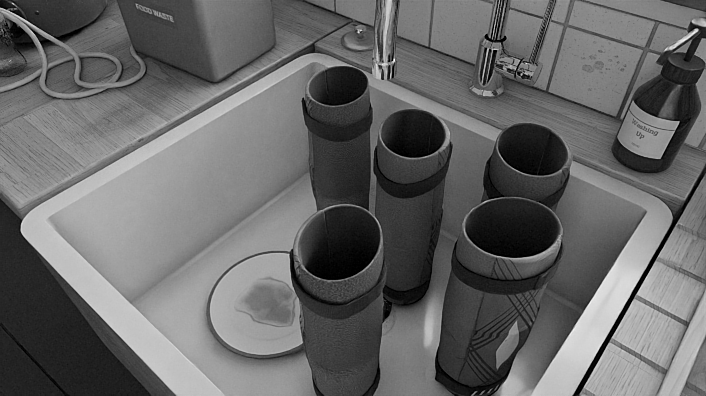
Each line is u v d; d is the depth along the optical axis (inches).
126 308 20.70
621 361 18.25
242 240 34.56
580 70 27.86
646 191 24.77
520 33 28.96
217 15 28.96
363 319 20.13
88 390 45.91
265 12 32.04
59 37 36.04
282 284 31.72
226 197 33.30
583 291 29.35
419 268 28.07
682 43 20.18
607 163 25.61
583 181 25.42
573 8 26.29
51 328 39.72
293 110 34.55
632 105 23.88
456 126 28.90
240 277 31.73
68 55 34.25
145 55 34.03
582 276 28.80
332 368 22.02
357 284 18.42
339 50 33.96
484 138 28.05
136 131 28.25
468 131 28.53
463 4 30.30
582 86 28.29
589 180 25.35
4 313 36.04
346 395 24.13
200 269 32.92
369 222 20.49
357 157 28.16
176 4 28.47
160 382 19.51
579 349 19.03
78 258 22.56
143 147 27.89
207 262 33.31
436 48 33.37
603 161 25.72
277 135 34.43
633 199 24.38
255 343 28.52
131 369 26.95
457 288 20.95
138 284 30.79
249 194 34.92
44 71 32.19
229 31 30.18
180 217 30.98
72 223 25.56
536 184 21.66
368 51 33.80
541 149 24.55
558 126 27.78
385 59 20.30
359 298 18.90
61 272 22.04
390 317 30.16
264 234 34.89
